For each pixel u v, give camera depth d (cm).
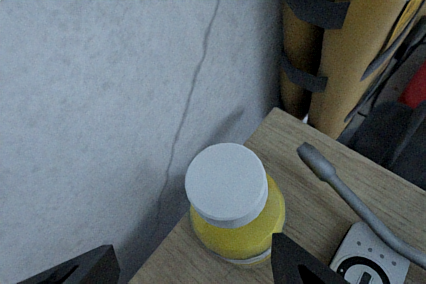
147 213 33.8
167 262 29.3
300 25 30.0
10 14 13.1
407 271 25.3
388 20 24.3
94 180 23.5
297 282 9.8
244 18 27.6
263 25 31.0
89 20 16.0
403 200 27.8
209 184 14.3
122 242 32.9
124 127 22.9
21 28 13.7
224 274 27.9
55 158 19.3
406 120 79.7
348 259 24.6
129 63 19.8
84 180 22.6
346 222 27.8
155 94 23.6
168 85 24.3
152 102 23.9
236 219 13.6
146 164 28.1
